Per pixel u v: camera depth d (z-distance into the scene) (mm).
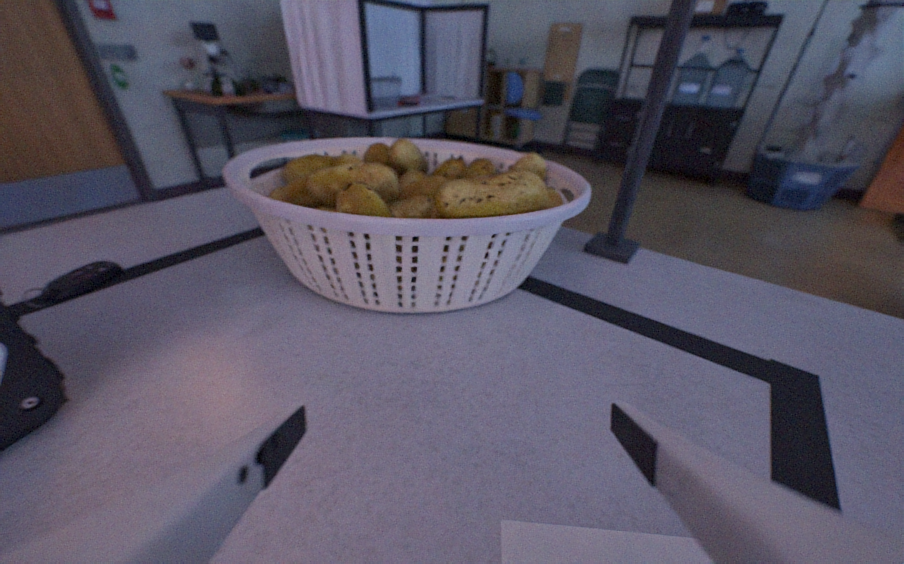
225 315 358
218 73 2551
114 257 447
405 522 206
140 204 2769
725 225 2832
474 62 3246
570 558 193
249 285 405
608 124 4036
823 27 3161
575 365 316
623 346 340
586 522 209
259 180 444
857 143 3333
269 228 357
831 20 3120
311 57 2361
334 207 387
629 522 210
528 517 210
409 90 3514
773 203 3257
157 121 2667
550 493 222
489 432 257
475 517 209
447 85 3480
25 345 233
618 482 230
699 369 318
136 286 396
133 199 2793
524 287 421
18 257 439
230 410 265
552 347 335
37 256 443
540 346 336
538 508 215
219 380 289
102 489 215
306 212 294
